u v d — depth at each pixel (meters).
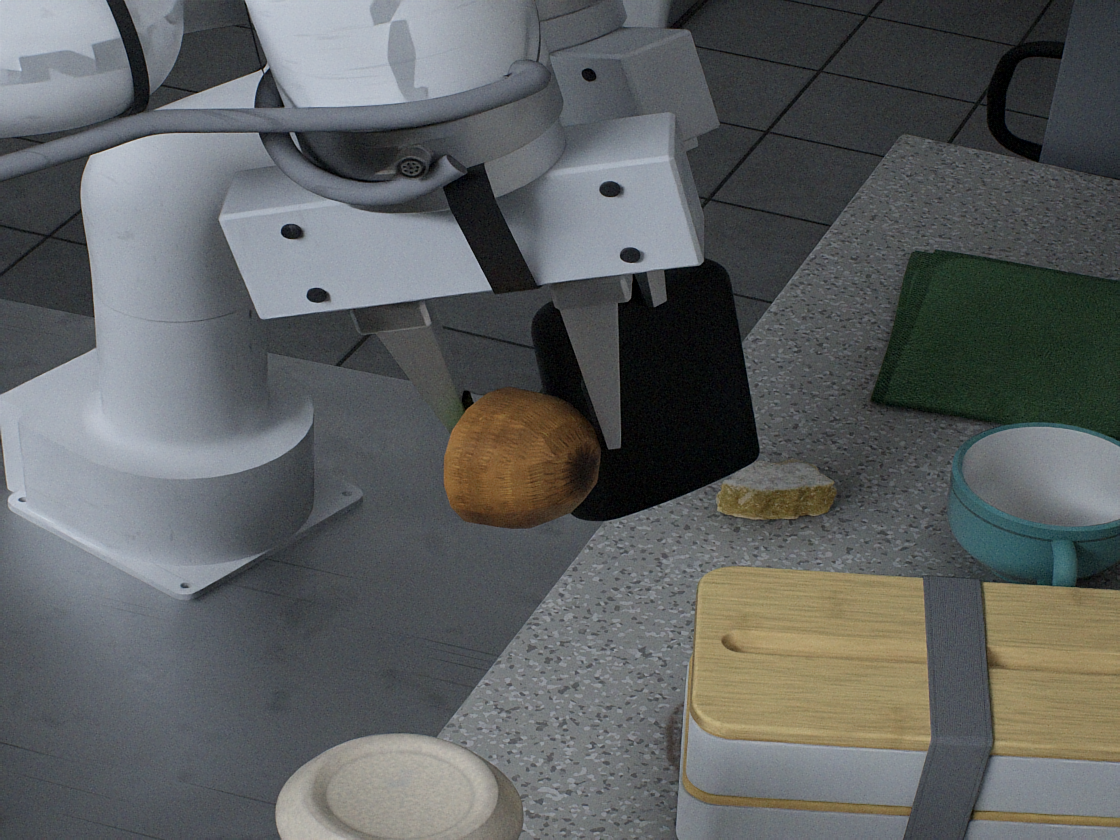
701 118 0.994
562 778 1.064
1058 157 1.533
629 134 0.808
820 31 3.475
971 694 0.983
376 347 2.794
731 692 0.981
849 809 0.998
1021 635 1.016
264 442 1.325
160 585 1.328
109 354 1.284
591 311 0.843
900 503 1.231
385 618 1.321
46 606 1.316
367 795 0.827
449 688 1.278
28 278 2.880
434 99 0.751
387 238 0.815
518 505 0.865
